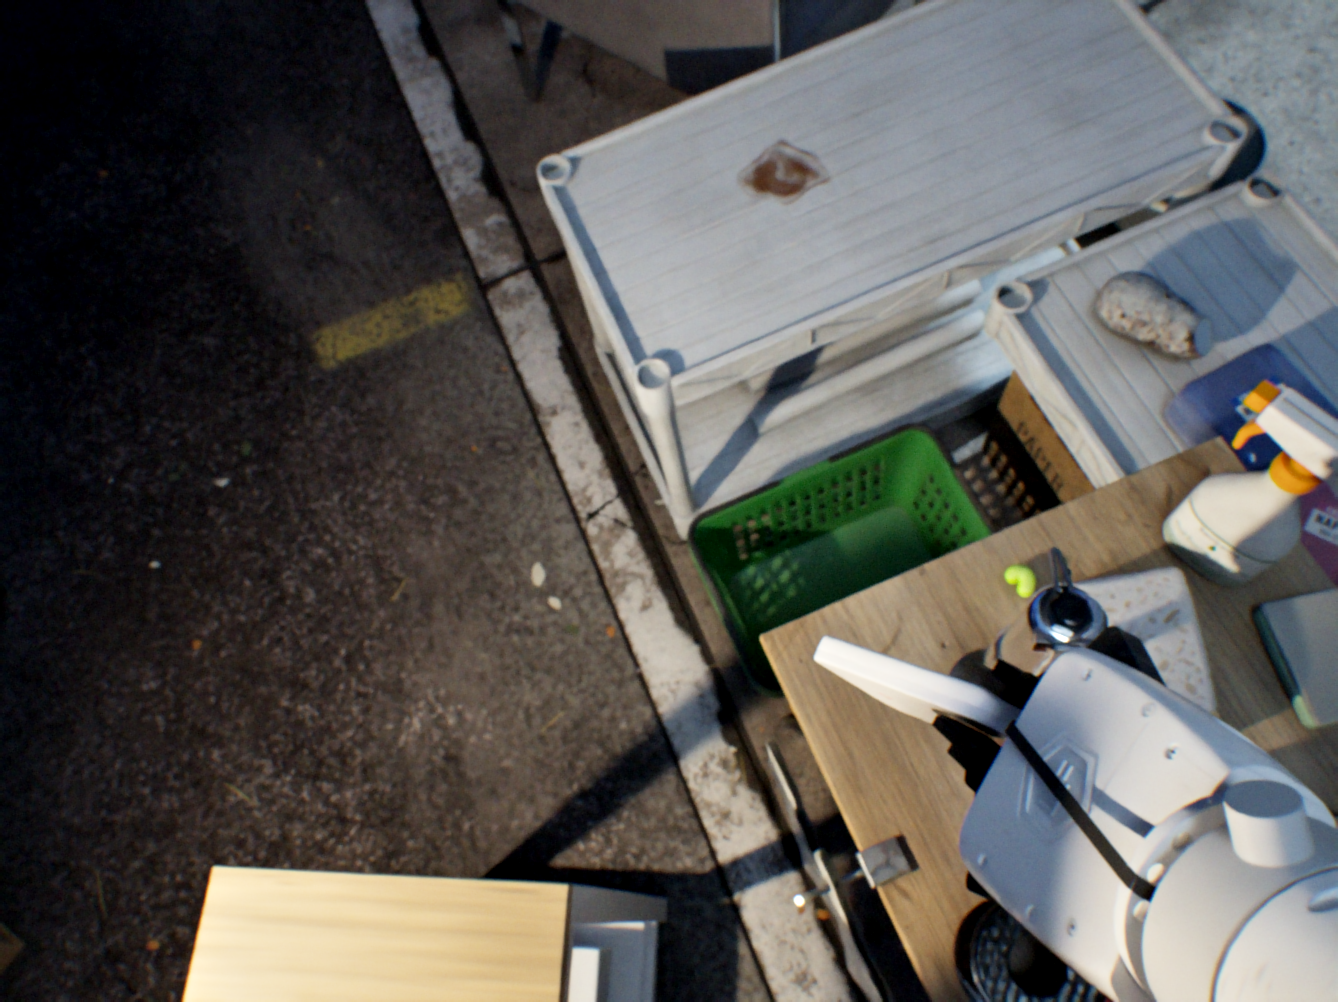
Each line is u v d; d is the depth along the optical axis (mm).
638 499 1779
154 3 2424
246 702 1710
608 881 1530
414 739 1651
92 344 2048
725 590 1571
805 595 1637
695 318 1283
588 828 1564
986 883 382
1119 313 1224
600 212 1366
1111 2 1402
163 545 1847
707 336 1271
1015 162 1318
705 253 1320
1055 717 385
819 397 1678
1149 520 898
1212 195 1325
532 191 2073
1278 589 862
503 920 818
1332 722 793
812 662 883
